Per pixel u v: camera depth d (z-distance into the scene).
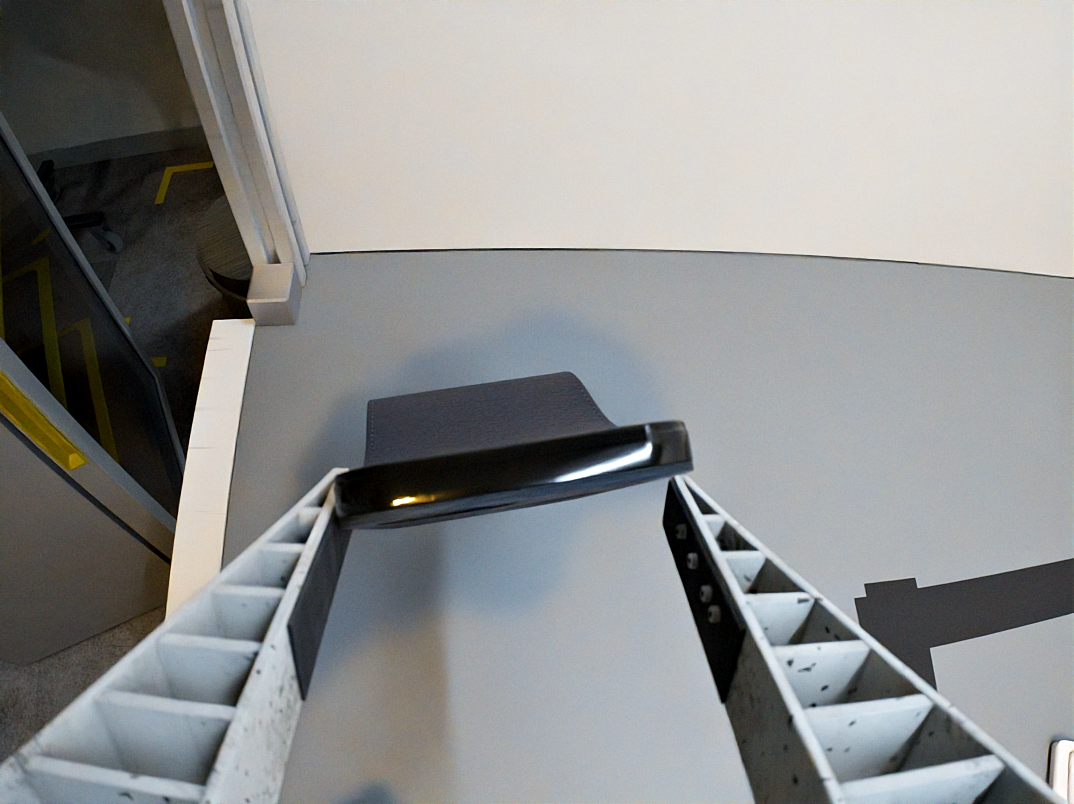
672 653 0.346
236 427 0.394
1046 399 0.440
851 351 0.445
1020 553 0.381
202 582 0.349
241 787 0.089
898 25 0.311
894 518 0.389
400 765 0.311
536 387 0.254
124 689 0.100
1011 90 0.342
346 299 0.438
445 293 0.445
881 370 0.440
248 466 0.379
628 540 0.374
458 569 0.360
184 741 0.096
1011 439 0.421
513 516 0.376
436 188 0.413
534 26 0.318
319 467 0.382
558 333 0.435
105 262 1.508
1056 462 0.415
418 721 0.322
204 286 1.486
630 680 0.338
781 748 0.102
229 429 0.393
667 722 0.329
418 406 0.246
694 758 0.320
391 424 0.235
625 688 0.336
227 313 1.454
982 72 0.332
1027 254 0.480
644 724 0.328
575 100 0.360
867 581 0.369
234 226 1.220
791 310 0.458
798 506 0.389
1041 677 0.343
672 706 0.333
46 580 0.872
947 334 0.460
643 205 0.435
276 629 0.114
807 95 0.357
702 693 0.336
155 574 1.031
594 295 0.451
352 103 0.351
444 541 0.367
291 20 0.301
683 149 0.394
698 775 0.316
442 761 0.314
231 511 0.366
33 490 0.711
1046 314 0.481
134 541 0.921
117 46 1.389
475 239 0.455
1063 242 0.465
